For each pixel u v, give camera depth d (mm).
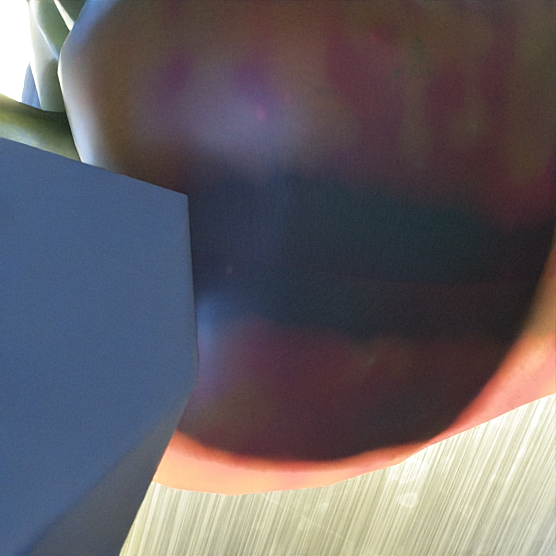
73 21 129
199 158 111
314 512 233
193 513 224
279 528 232
